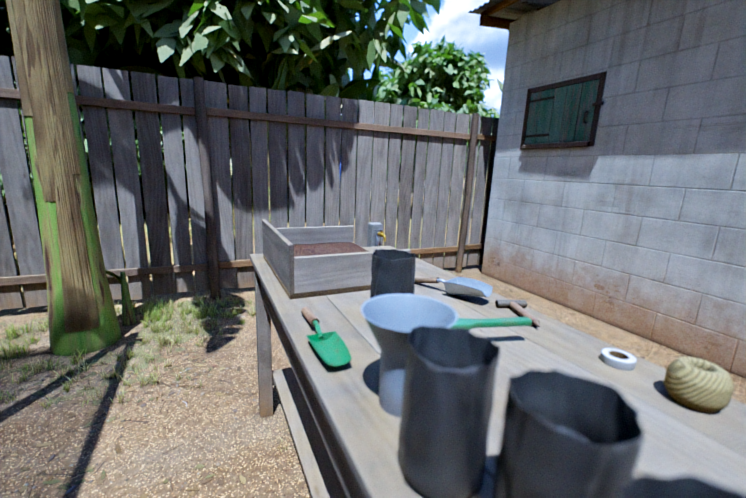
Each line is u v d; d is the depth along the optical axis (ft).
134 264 9.615
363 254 3.752
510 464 1.103
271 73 21.944
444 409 1.287
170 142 9.341
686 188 7.988
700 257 7.834
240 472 4.600
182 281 10.208
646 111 8.613
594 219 9.927
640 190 8.834
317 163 11.095
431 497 1.386
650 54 8.466
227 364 7.063
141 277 9.753
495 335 2.917
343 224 11.911
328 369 2.329
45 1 6.096
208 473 4.564
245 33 19.215
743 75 7.045
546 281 11.469
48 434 5.106
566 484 0.975
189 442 5.060
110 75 8.534
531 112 11.590
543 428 0.991
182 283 10.219
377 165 11.961
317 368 2.336
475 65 62.371
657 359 7.921
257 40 22.846
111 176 8.978
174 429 5.295
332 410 1.936
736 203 7.250
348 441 1.720
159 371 6.739
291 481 4.498
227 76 23.789
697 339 7.970
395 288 2.786
